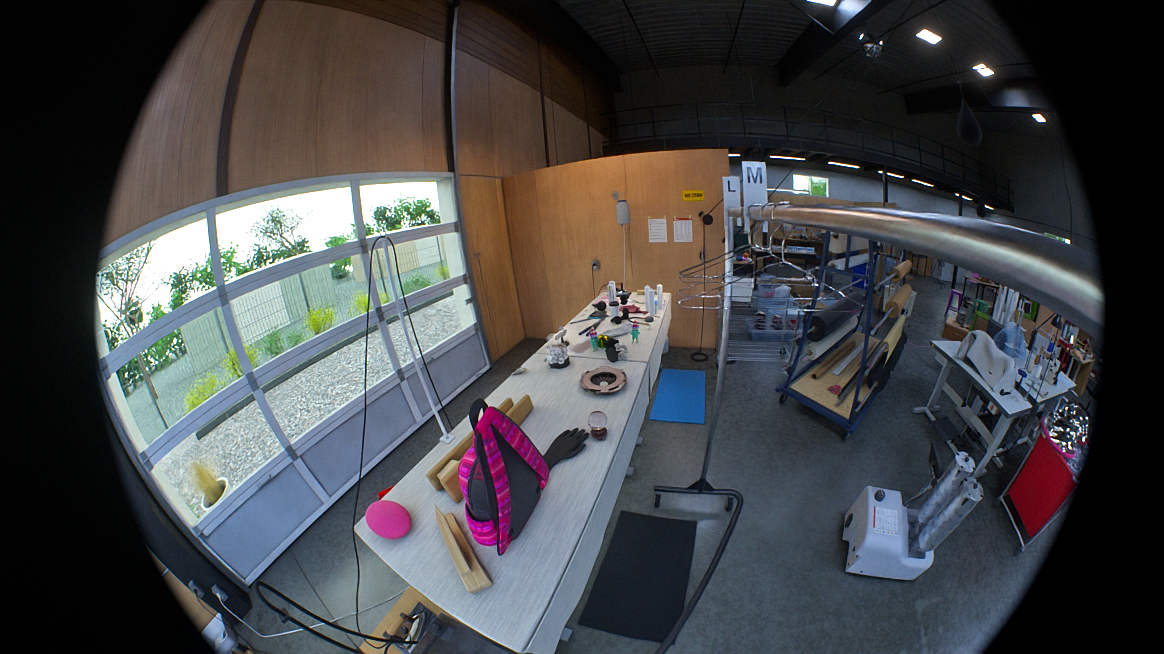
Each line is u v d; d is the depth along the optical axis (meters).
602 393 1.399
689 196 2.952
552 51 4.267
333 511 1.285
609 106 8.026
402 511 0.679
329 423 1.486
